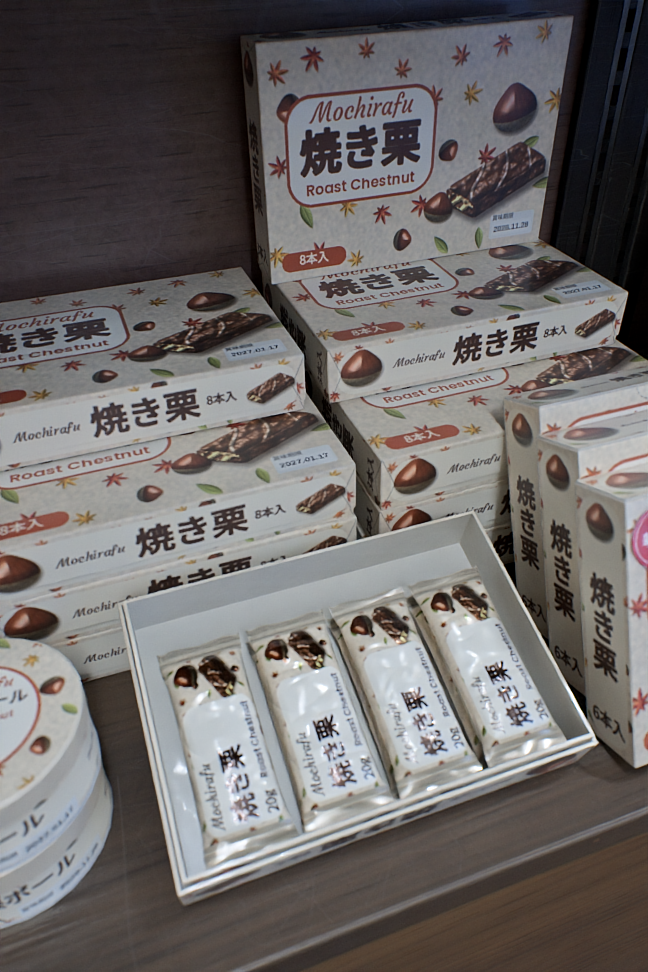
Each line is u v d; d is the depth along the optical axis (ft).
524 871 1.281
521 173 1.861
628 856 1.663
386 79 1.628
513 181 1.866
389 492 1.527
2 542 1.309
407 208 1.812
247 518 1.447
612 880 1.716
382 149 1.711
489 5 1.810
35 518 1.358
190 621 1.471
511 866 1.255
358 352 1.574
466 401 1.638
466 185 1.830
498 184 1.857
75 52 1.586
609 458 1.314
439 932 1.548
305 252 1.787
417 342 1.610
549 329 1.712
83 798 1.188
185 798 1.288
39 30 1.546
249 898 1.218
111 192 1.761
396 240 1.850
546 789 1.353
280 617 1.491
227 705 1.274
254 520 1.456
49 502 1.394
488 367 1.719
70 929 1.190
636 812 1.318
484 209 1.883
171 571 1.457
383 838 1.289
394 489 1.527
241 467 1.466
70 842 1.186
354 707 1.400
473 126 1.752
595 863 1.622
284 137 1.623
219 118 1.749
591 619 1.348
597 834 1.297
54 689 1.184
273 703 1.304
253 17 1.658
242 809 1.184
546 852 1.271
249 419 1.582
